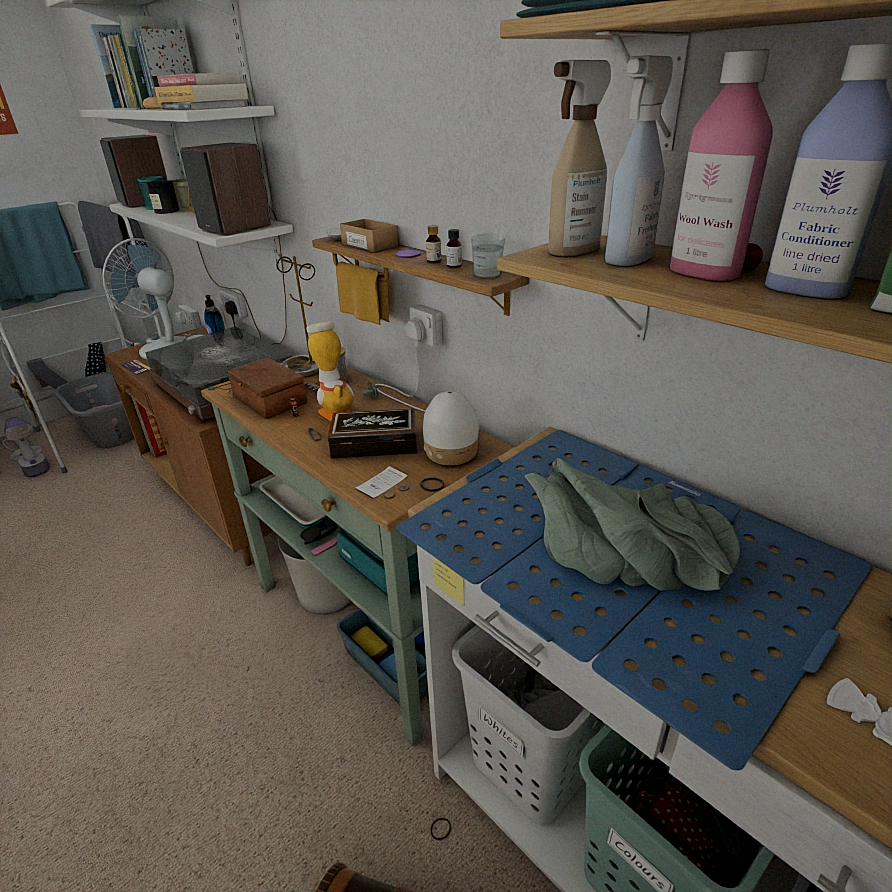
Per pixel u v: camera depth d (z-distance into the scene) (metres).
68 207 2.969
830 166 0.667
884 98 0.629
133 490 2.654
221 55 1.743
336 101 1.447
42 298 2.971
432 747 1.585
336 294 1.782
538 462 1.175
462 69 1.143
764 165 0.736
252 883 1.330
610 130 0.976
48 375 3.107
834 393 0.880
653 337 1.063
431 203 1.343
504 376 1.384
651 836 0.936
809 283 0.729
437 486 1.262
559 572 0.915
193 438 1.898
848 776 0.642
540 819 1.309
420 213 1.381
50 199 2.907
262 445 1.557
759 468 1.010
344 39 1.346
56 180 2.896
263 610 2.020
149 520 2.465
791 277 0.739
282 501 1.816
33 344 3.079
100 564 2.246
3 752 1.617
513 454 1.211
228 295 2.283
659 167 0.835
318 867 1.352
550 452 1.205
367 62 1.321
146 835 1.424
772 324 0.683
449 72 1.168
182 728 1.658
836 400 0.881
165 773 1.551
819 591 0.868
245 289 2.235
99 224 2.751
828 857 0.656
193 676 1.804
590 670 0.843
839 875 0.636
